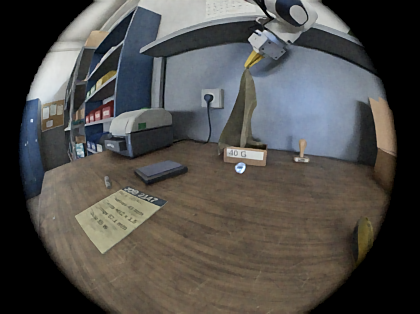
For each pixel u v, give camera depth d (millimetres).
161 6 595
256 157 378
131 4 812
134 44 563
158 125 510
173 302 58
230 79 585
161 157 455
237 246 134
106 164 374
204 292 74
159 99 740
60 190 174
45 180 180
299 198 213
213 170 357
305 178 287
